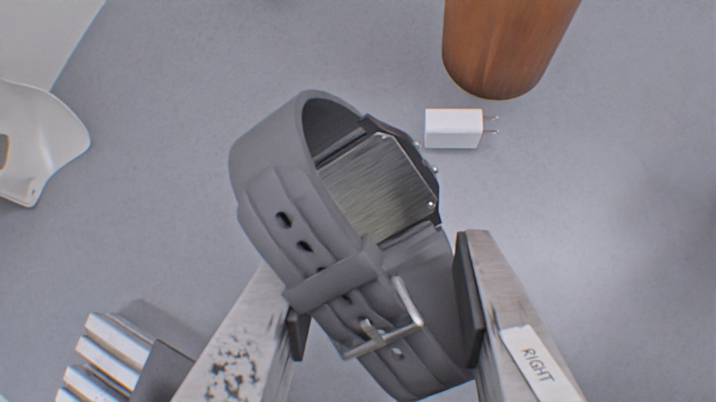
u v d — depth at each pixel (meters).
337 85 0.429
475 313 0.083
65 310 0.411
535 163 0.390
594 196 0.376
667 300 0.348
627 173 0.377
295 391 0.369
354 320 0.082
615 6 0.416
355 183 0.122
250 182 0.077
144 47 0.471
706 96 0.383
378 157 0.118
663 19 0.407
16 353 0.407
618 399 0.335
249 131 0.089
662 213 0.365
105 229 0.425
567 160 0.387
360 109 0.421
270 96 0.435
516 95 0.399
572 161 0.386
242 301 0.084
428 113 0.366
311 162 0.077
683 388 0.328
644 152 0.379
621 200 0.372
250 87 0.441
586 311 0.355
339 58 0.436
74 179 0.443
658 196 0.369
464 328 0.090
